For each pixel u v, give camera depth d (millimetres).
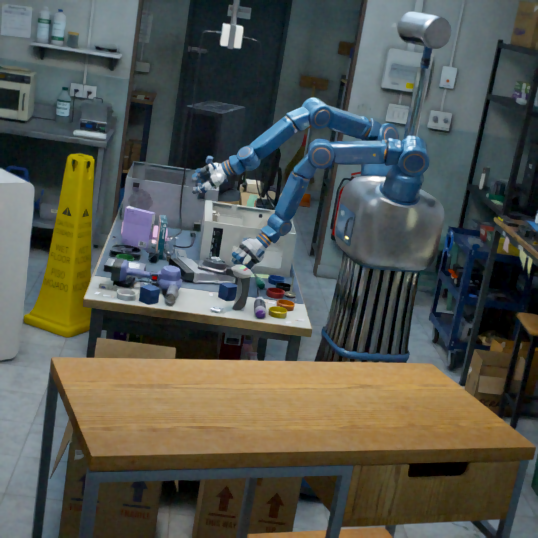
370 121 3928
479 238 5975
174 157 9680
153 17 9227
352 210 3832
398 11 6684
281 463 2115
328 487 2291
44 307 5326
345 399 2438
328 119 3800
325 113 3780
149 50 9307
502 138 6956
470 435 2349
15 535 3425
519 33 6476
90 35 6618
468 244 5769
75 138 6235
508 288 5915
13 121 6447
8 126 6244
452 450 2264
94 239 6943
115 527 3101
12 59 6646
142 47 9287
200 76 9500
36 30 6602
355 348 3937
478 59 6798
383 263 3803
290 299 3843
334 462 2162
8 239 4627
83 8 6578
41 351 5019
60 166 6858
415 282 3912
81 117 6471
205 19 9355
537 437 4973
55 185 6892
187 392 2326
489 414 2494
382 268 3837
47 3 6558
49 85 6704
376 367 2686
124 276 3641
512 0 6701
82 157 5148
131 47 6662
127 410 2180
